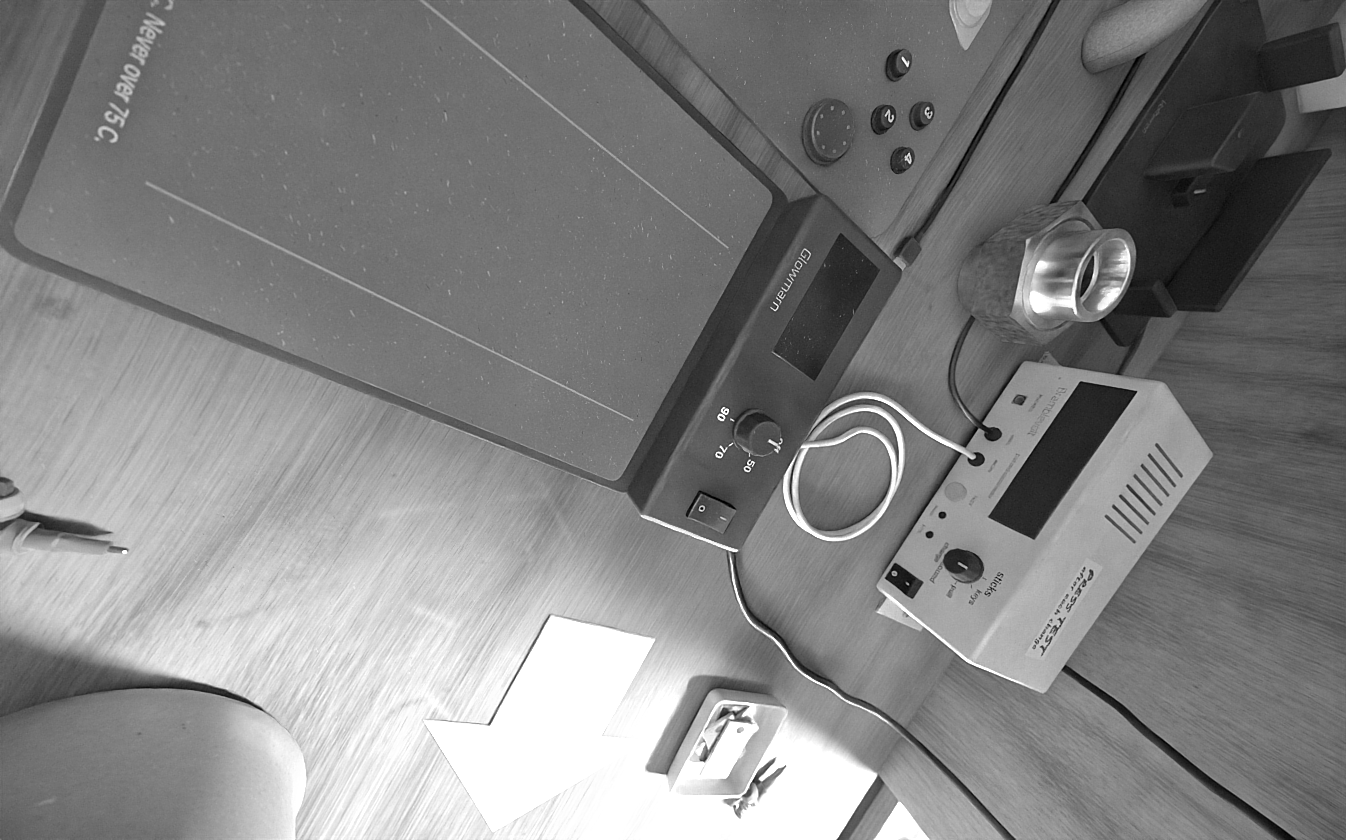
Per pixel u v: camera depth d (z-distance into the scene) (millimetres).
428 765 249
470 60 162
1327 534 292
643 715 296
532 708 262
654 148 192
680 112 191
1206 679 304
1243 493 325
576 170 184
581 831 305
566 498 233
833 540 303
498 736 259
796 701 350
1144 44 253
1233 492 329
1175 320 383
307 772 226
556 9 167
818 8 207
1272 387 336
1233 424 343
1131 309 328
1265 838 266
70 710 175
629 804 315
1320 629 280
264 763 193
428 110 162
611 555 253
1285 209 324
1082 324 343
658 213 200
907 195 252
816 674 345
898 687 395
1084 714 339
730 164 205
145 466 171
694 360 228
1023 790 347
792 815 390
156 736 173
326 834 239
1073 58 269
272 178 153
